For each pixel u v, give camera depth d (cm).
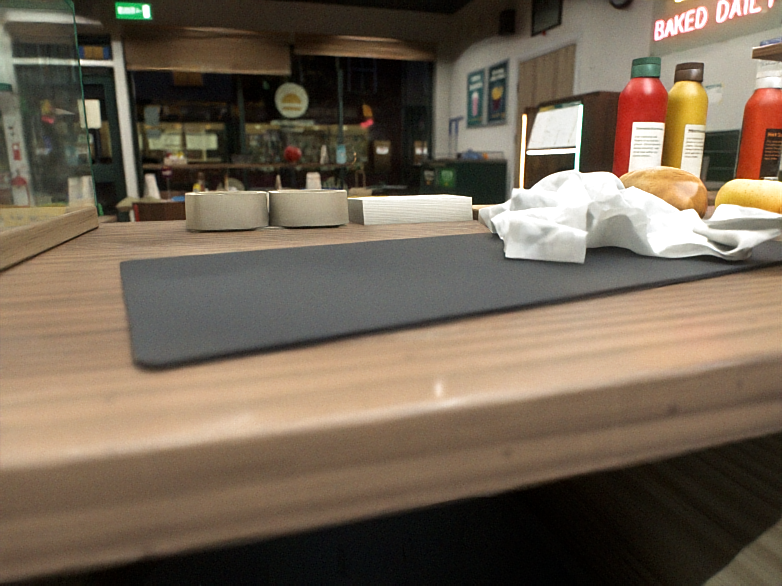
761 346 22.1
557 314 27.2
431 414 17.0
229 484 15.5
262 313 26.0
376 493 17.0
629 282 32.7
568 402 18.5
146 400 17.2
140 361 19.6
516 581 58.0
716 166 309.2
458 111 657.5
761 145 95.3
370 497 17.0
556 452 18.9
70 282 35.2
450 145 676.9
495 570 61.2
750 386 21.2
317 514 16.6
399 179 1032.7
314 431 15.9
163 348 20.9
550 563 51.1
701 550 39.0
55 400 17.1
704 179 298.5
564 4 437.3
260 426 15.6
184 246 51.4
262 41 600.7
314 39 611.0
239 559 53.1
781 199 51.8
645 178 62.7
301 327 23.7
